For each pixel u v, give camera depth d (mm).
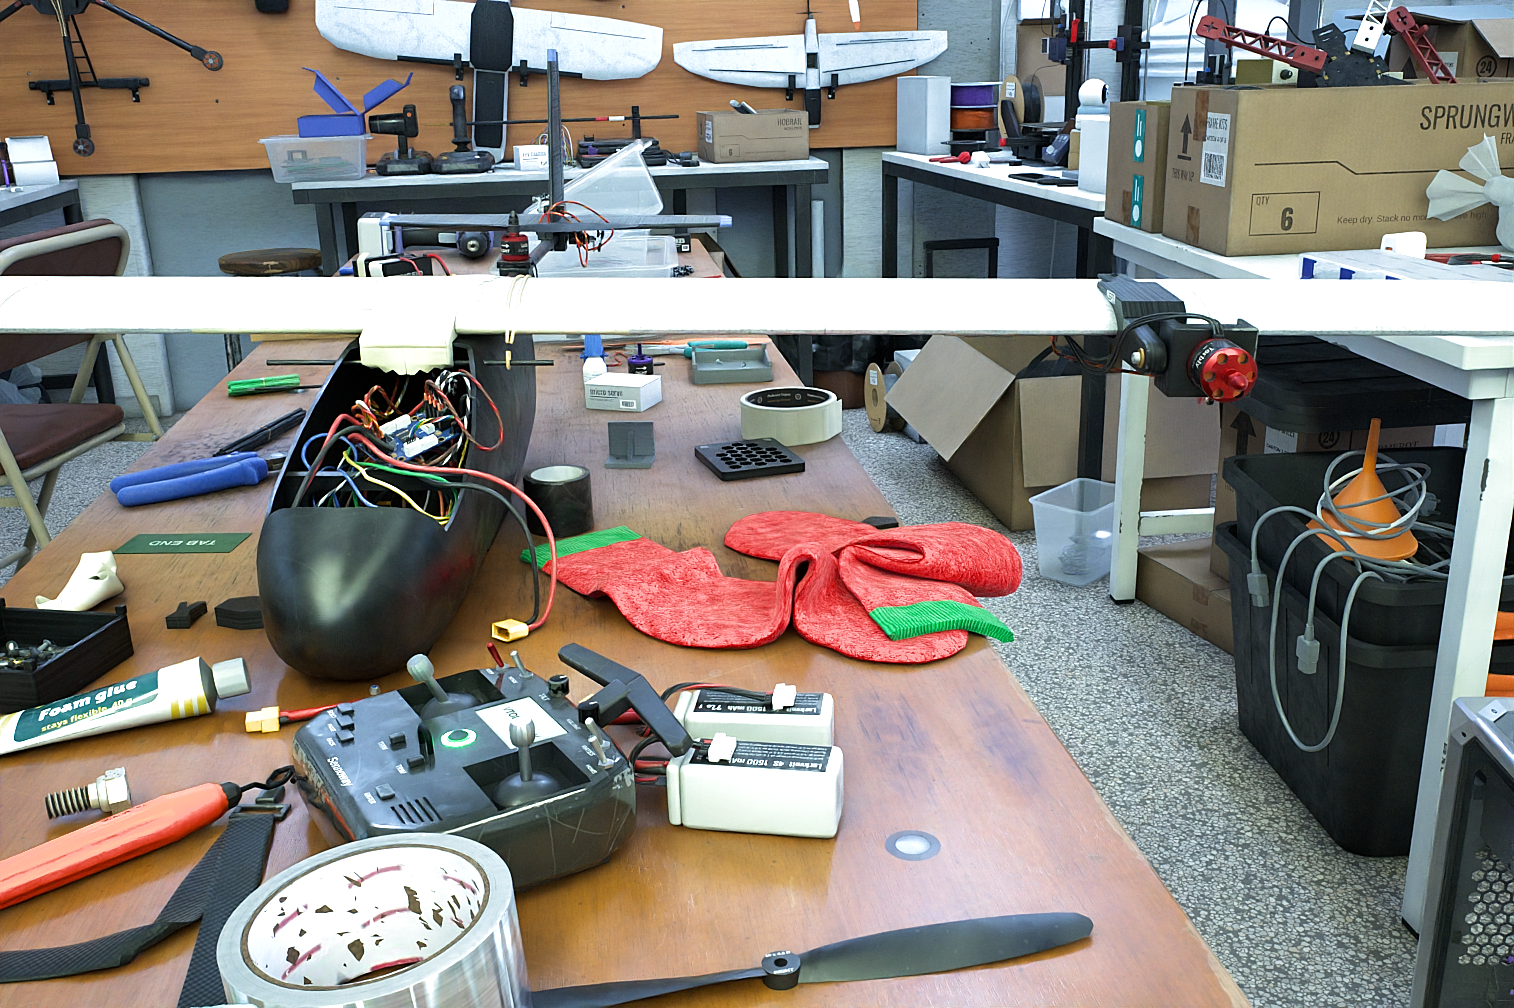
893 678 779
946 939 541
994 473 3240
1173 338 883
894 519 1028
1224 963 1663
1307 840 1912
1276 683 2030
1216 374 856
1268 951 1683
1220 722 2249
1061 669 2455
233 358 4045
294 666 769
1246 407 2183
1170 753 2156
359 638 752
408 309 953
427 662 656
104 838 606
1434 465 2155
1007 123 3973
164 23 4025
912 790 661
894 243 4325
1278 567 1986
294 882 508
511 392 1003
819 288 1004
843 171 4457
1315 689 1890
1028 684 2401
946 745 702
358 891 526
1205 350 867
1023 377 3495
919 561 873
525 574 951
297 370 1603
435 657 823
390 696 668
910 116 4156
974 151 3923
